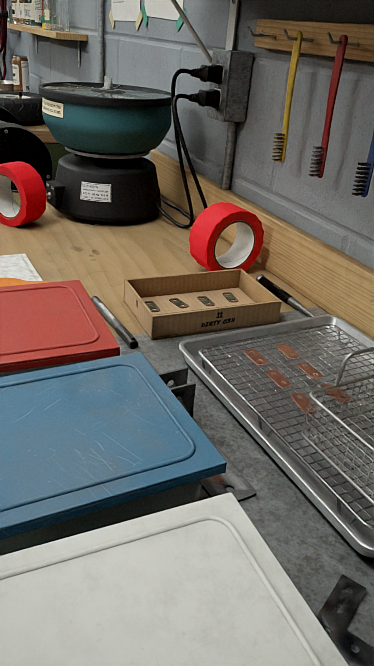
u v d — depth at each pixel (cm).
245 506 47.8
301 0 81.5
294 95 86.0
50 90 99.2
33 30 192.9
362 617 39.4
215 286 85.7
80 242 100.7
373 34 67.4
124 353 67.7
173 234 108.6
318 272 83.3
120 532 32.1
